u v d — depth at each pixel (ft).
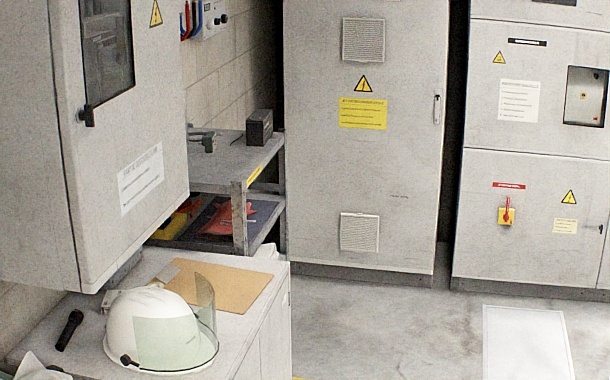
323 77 10.704
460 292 11.629
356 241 11.570
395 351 10.067
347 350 10.121
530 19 9.576
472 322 10.735
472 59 10.031
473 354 9.916
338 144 11.066
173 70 5.917
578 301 11.181
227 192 6.797
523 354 9.826
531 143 10.284
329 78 10.687
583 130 9.989
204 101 9.328
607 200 10.294
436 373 9.523
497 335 10.339
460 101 12.332
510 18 9.647
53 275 4.857
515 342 10.134
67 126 4.352
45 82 4.265
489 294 11.534
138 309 5.098
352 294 11.649
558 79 9.803
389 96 10.567
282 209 8.499
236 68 10.555
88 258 4.726
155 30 5.464
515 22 9.660
